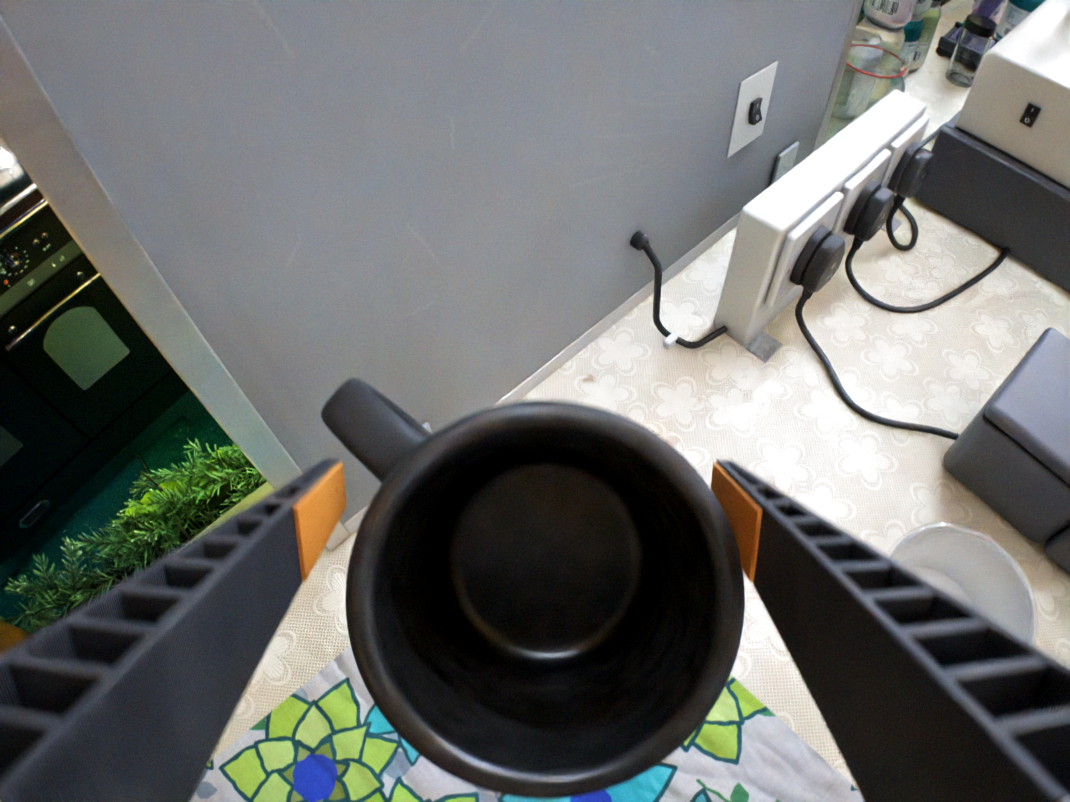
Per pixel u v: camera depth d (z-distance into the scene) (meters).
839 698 0.088
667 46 0.426
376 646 0.134
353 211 0.332
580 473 0.221
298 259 0.325
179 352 0.304
